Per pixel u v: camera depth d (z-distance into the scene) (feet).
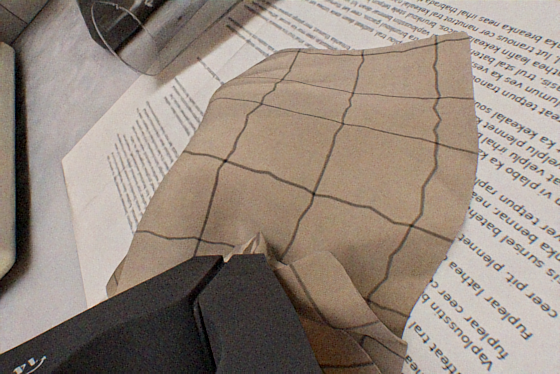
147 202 0.636
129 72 0.912
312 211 0.345
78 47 1.212
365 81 0.460
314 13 0.610
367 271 0.343
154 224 0.364
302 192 0.345
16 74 1.494
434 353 0.317
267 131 0.368
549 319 0.285
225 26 0.748
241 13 0.736
